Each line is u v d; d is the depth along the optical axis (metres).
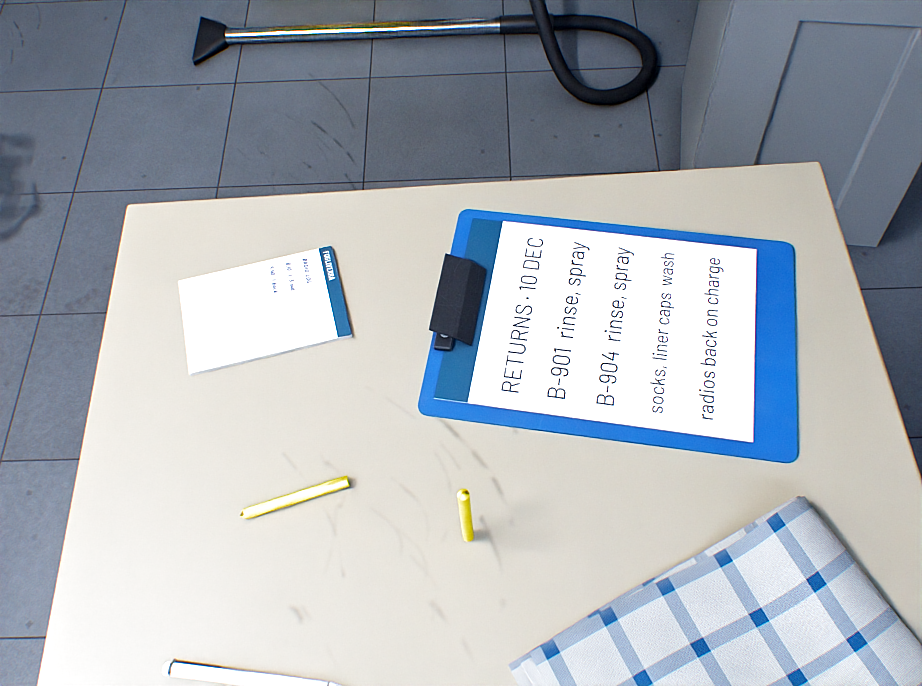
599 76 2.067
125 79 2.128
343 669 0.709
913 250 1.786
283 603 0.737
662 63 2.079
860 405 0.805
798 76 1.486
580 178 0.952
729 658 0.694
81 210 1.930
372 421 0.818
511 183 0.953
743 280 0.873
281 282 0.894
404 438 0.808
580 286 0.878
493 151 1.965
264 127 2.030
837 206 1.717
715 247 0.894
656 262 0.888
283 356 0.857
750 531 0.727
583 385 0.822
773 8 1.378
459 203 0.942
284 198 0.955
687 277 0.878
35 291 1.827
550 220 0.922
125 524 0.778
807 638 0.691
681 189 0.939
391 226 0.930
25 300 1.816
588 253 0.897
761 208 0.922
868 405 0.805
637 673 0.691
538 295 0.874
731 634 0.703
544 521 0.763
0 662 1.455
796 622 0.698
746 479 0.775
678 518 0.760
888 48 1.419
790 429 0.793
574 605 0.727
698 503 0.766
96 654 0.723
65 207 1.936
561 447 0.797
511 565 0.745
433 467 0.793
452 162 1.954
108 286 1.825
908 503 0.758
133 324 0.882
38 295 1.821
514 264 0.894
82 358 1.741
